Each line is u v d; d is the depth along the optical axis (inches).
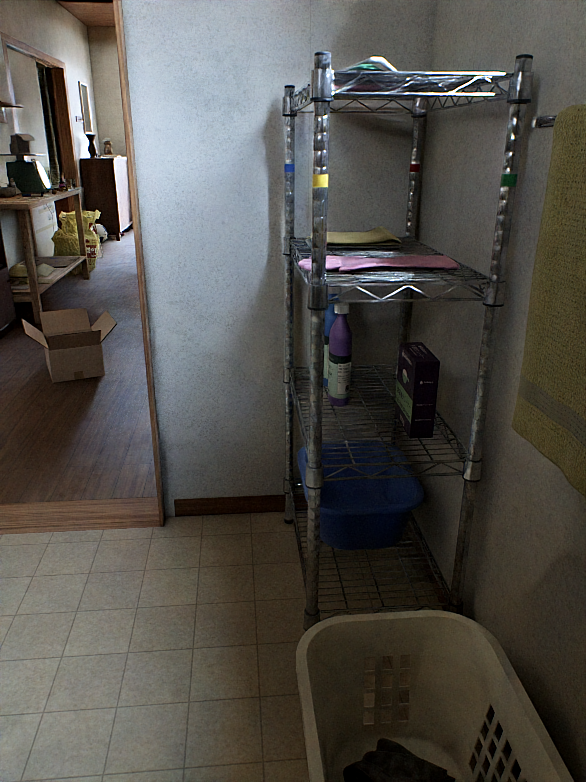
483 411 46.79
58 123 265.95
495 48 46.14
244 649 56.90
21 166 173.39
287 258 63.92
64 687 52.87
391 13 59.04
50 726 49.33
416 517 70.93
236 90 60.28
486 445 50.11
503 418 46.73
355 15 58.83
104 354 136.52
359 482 71.45
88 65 304.93
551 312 32.45
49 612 61.33
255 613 61.27
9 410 107.73
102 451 93.46
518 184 43.10
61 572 67.06
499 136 45.92
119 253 262.47
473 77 38.59
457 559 52.00
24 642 57.63
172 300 67.29
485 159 48.58
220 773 45.68
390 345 71.49
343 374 56.93
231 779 45.25
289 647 57.14
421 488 61.00
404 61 60.67
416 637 46.44
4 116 187.08
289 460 72.59
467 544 51.29
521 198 42.72
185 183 63.00
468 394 53.70
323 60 37.03
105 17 282.06
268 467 75.94
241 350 70.09
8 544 71.72
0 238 147.79
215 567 67.92
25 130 212.65
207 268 66.36
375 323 70.34
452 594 53.42
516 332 44.11
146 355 67.05
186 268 66.16
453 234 56.17
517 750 38.75
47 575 66.58
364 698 51.90
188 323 68.39
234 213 64.52
